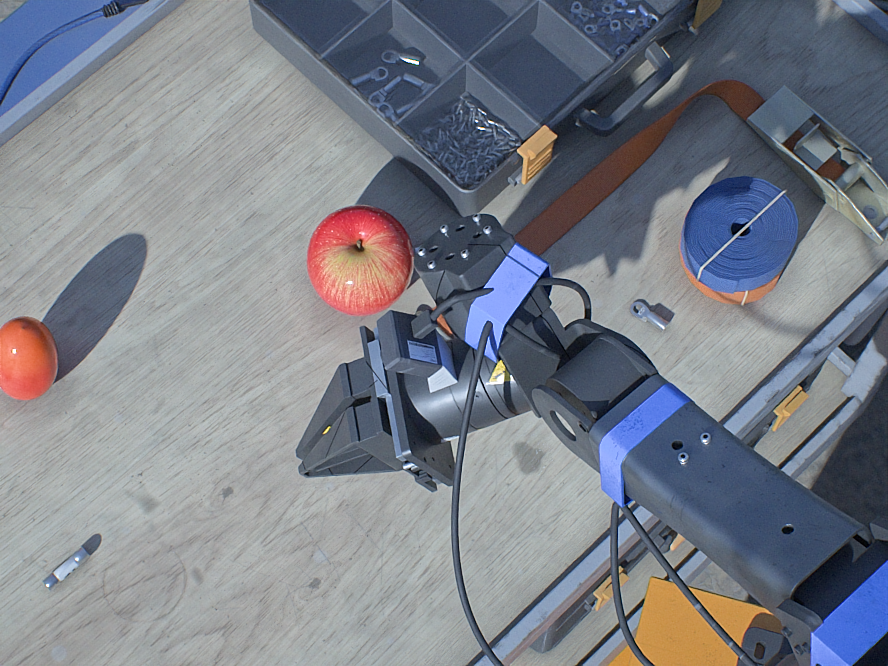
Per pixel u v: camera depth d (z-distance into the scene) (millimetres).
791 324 1478
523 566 1404
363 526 1415
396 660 1377
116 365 1462
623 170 1522
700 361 1466
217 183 1521
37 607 1390
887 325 1882
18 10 2236
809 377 1992
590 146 1536
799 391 1950
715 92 1549
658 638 1418
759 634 1410
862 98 1554
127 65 1561
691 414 1090
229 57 1565
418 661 1377
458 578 1147
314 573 1401
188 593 1395
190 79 1557
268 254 1498
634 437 1088
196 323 1476
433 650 1380
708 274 1441
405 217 1511
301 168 1527
